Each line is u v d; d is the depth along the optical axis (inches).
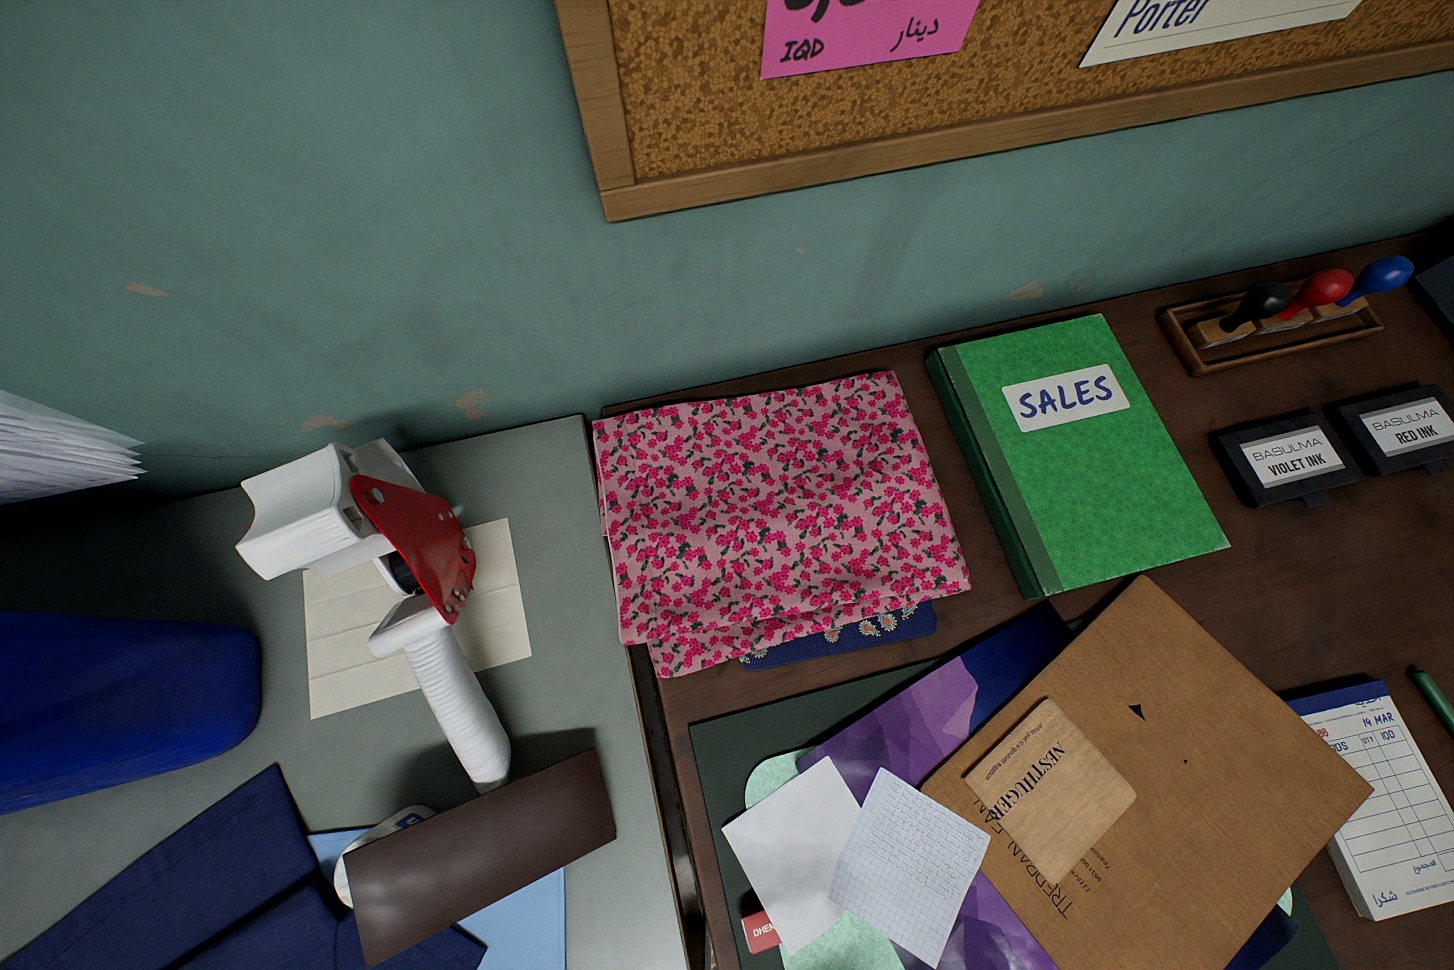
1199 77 11.93
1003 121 11.54
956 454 19.60
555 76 9.27
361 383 15.57
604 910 15.10
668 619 17.07
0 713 10.51
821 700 16.76
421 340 14.52
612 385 19.00
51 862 15.24
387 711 16.60
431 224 11.34
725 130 10.32
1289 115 14.65
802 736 16.43
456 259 12.33
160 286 11.13
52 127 8.21
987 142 11.93
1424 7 11.66
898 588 17.34
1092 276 20.14
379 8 7.85
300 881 14.90
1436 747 16.78
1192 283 22.15
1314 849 15.40
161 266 10.73
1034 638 17.38
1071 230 17.11
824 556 17.91
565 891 15.22
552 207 11.67
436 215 11.17
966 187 14.19
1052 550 17.58
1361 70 12.67
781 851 15.30
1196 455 19.74
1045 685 16.68
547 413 19.70
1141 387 19.52
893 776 15.93
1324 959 14.89
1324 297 18.99
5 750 10.48
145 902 14.83
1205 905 14.94
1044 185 14.85
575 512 18.68
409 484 16.41
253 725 16.20
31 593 17.53
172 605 17.48
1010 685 16.82
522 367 16.74
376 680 16.87
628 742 16.44
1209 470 19.56
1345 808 15.66
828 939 14.71
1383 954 15.08
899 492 18.12
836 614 17.17
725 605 17.17
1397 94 14.93
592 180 11.30
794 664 17.23
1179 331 20.71
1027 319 21.47
